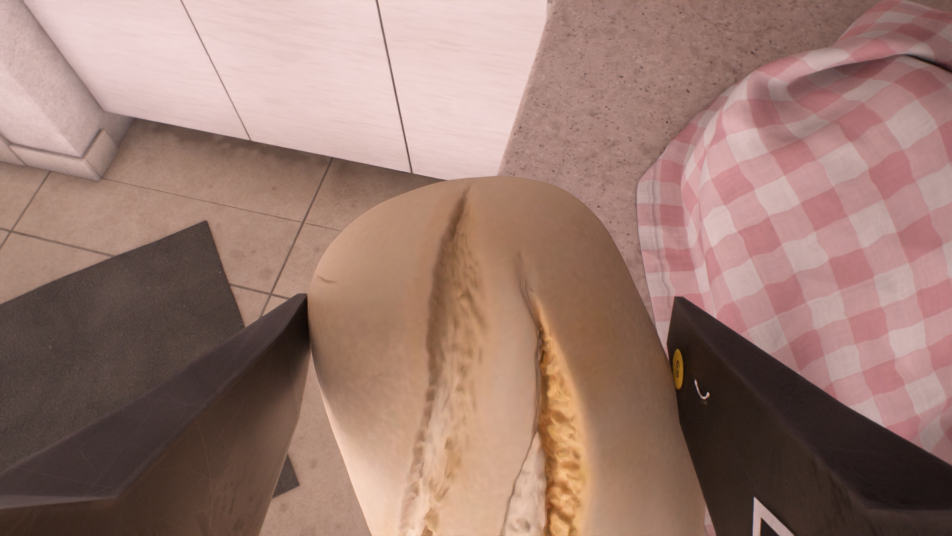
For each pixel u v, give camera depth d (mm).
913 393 314
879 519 70
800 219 309
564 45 460
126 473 77
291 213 1498
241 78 1300
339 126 1347
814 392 93
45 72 1365
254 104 1360
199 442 89
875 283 300
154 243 1476
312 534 1199
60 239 1497
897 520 67
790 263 311
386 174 1532
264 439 108
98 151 1537
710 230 330
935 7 461
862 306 306
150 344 1371
